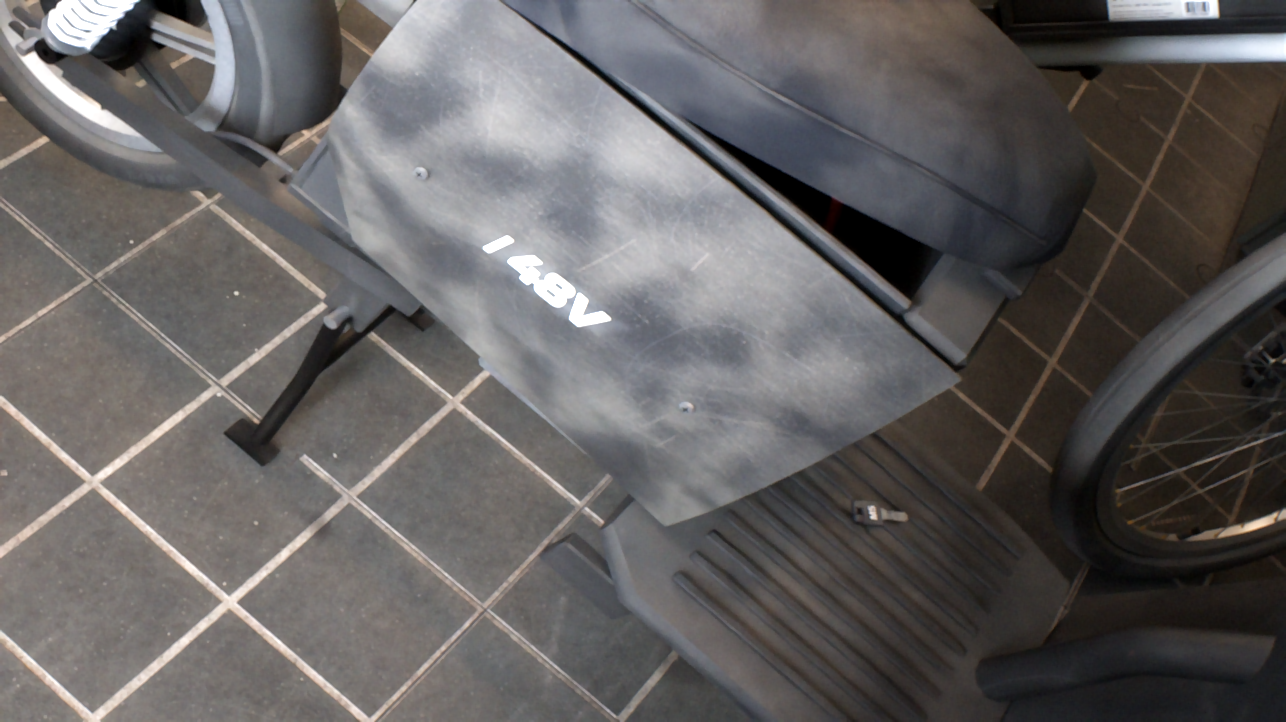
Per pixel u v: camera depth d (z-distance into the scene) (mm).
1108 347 1596
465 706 1160
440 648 1188
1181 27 1106
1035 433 1485
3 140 1405
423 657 1179
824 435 772
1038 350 1564
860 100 681
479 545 1254
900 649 959
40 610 1133
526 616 1222
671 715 1193
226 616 1164
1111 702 877
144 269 1351
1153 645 819
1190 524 1461
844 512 1017
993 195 679
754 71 689
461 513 1269
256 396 1295
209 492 1228
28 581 1145
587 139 770
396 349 1360
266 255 1392
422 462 1292
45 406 1243
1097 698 891
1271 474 1541
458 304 935
